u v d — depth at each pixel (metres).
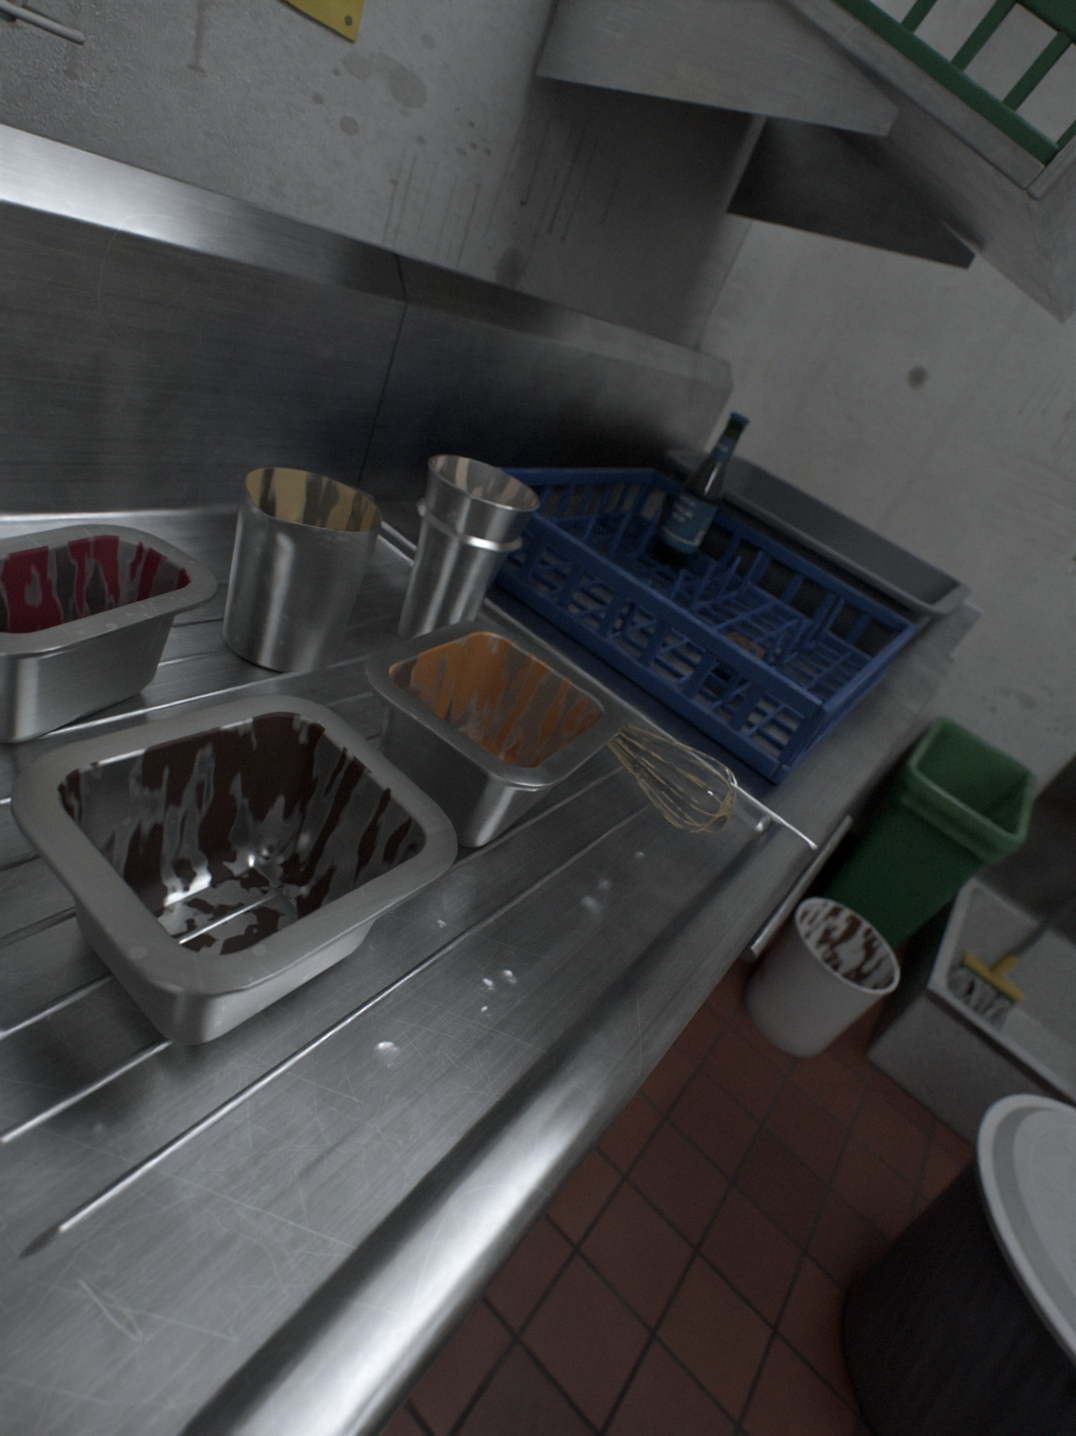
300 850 0.479
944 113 0.633
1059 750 2.001
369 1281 0.314
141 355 0.653
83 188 0.567
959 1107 1.722
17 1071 0.342
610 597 1.025
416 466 0.994
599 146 0.997
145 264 0.614
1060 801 2.013
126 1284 0.299
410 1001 0.446
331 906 0.354
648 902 0.593
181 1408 0.277
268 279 0.698
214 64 0.625
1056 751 2.005
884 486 2.083
